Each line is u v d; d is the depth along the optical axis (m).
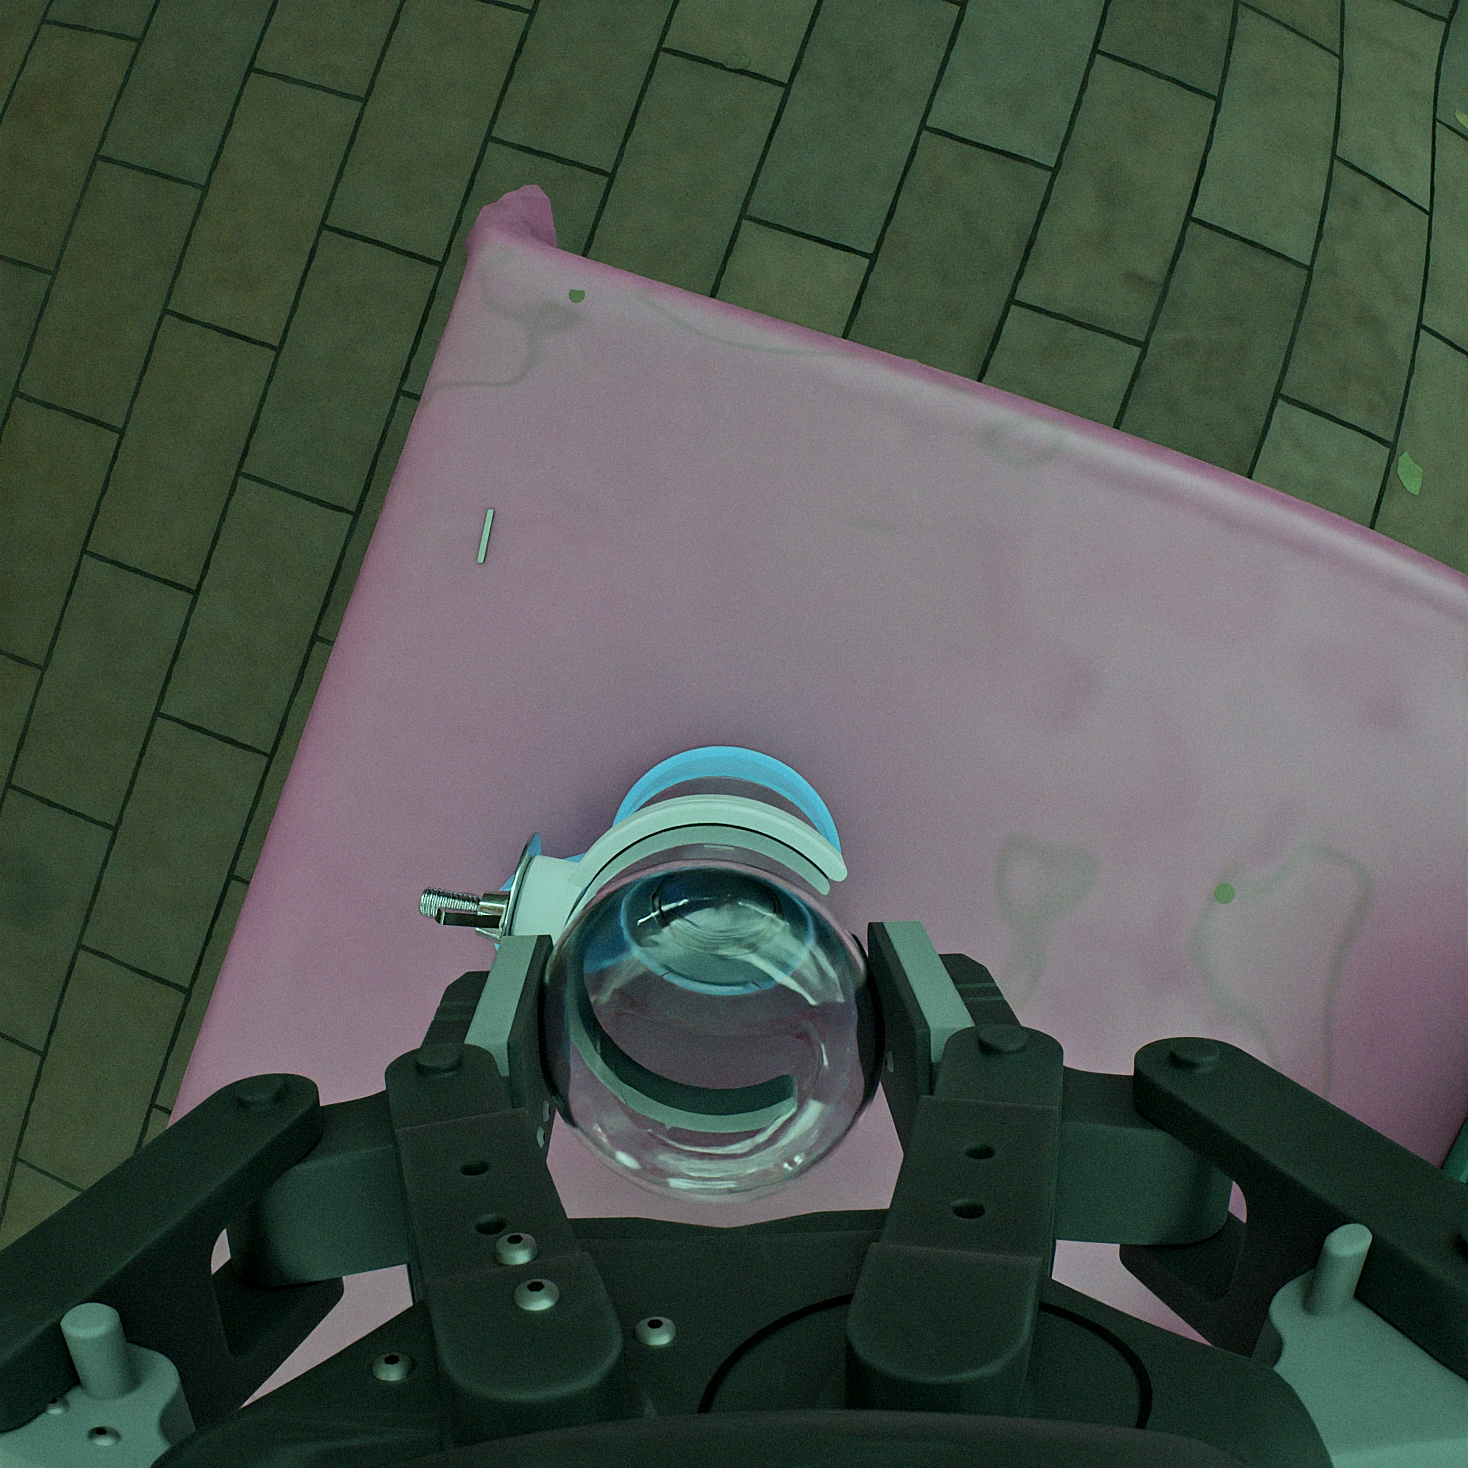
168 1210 0.113
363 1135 0.134
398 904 0.282
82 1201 0.114
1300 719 0.254
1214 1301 0.110
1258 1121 0.110
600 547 0.274
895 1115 0.160
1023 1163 0.101
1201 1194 0.120
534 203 0.336
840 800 0.268
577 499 0.275
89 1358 0.094
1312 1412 0.075
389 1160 0.132
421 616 0.280
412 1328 0.096
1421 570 0.251
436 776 0.281
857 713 0.267
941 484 0.264
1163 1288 0.119
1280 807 0.255
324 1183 0.130
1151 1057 0.126
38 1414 0.091
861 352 0.270
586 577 0.275
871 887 0.268
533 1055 0.154
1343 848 0.253
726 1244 0.104
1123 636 0.259
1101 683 0.260
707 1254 0.103
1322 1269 0.086
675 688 0.273
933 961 0.159
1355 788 0.253
